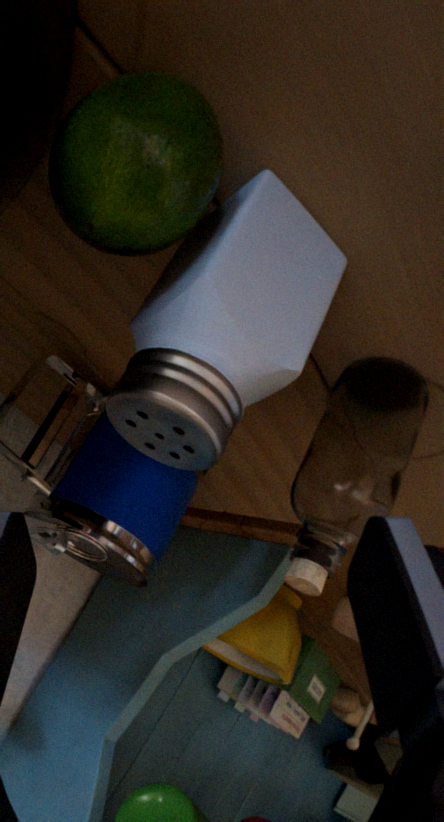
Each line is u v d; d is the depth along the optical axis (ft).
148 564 0.985
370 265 0.427
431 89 0.262
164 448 0.480
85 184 0.366
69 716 1.502
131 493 0.940
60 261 0.729
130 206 0.366
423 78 0.259
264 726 2.458
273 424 0.798
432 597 0.208
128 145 0.331
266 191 0.396
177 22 0.319
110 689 1.433
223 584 1.303
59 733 1.495
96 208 0.377
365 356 0.538
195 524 1.482
